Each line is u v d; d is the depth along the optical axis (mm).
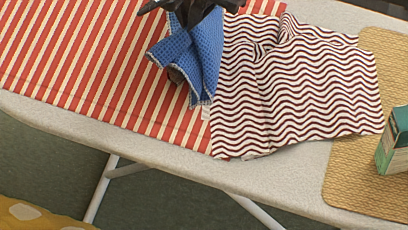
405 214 1315
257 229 2227
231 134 1370
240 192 1348
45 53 1447
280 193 1338
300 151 1365
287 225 2229
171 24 1459
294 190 1339
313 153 1363
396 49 1431
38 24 1470
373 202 1324
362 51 1411
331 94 1371
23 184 2293
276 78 1365
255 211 1906
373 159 1353
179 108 1399
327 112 1369
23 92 1418
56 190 2284
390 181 1337
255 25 1451
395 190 1331
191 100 1398
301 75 1370
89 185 2288
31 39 1459
